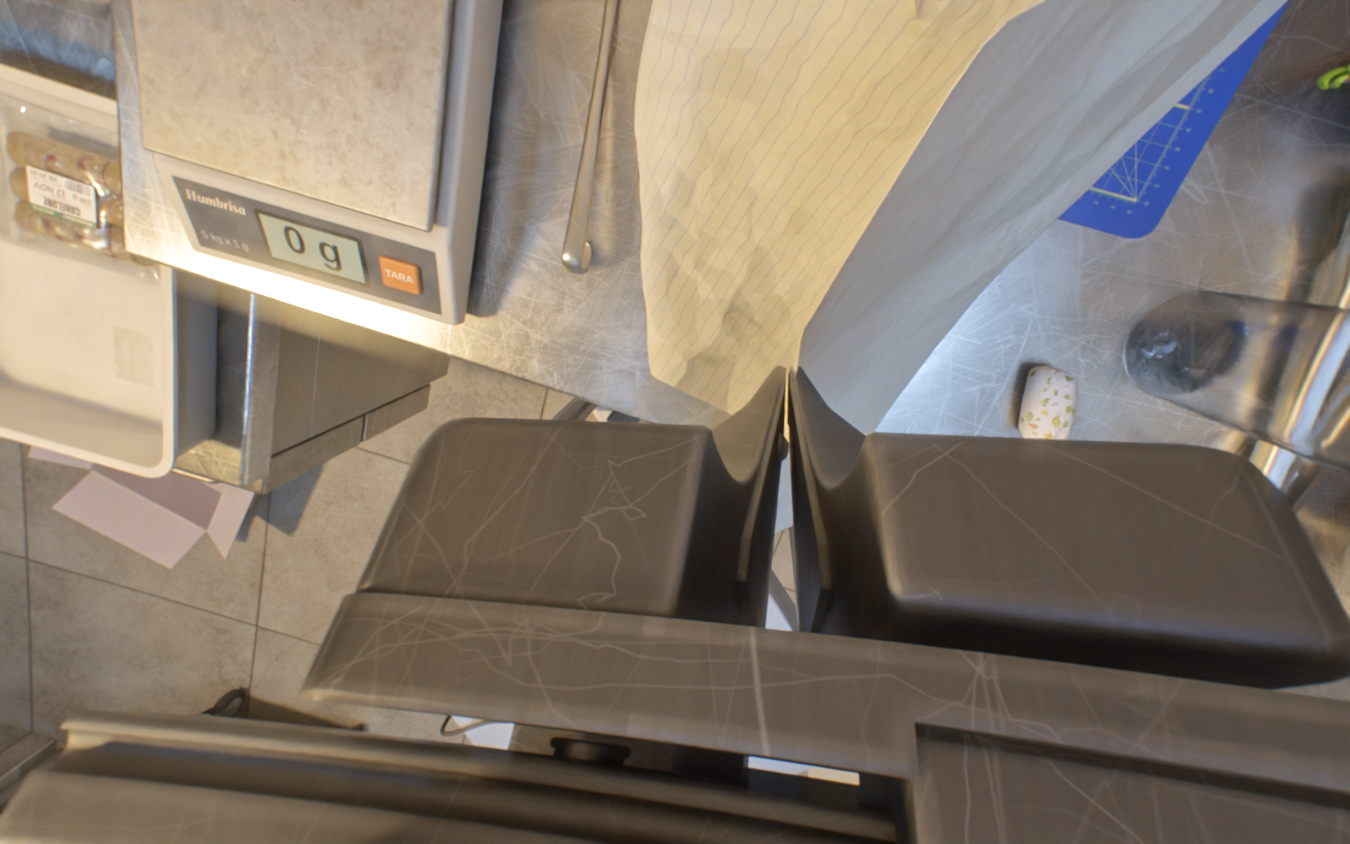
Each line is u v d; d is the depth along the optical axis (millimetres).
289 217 370
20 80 505
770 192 324
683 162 322
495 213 393
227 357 633
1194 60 171
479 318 416
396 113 328
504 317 414
